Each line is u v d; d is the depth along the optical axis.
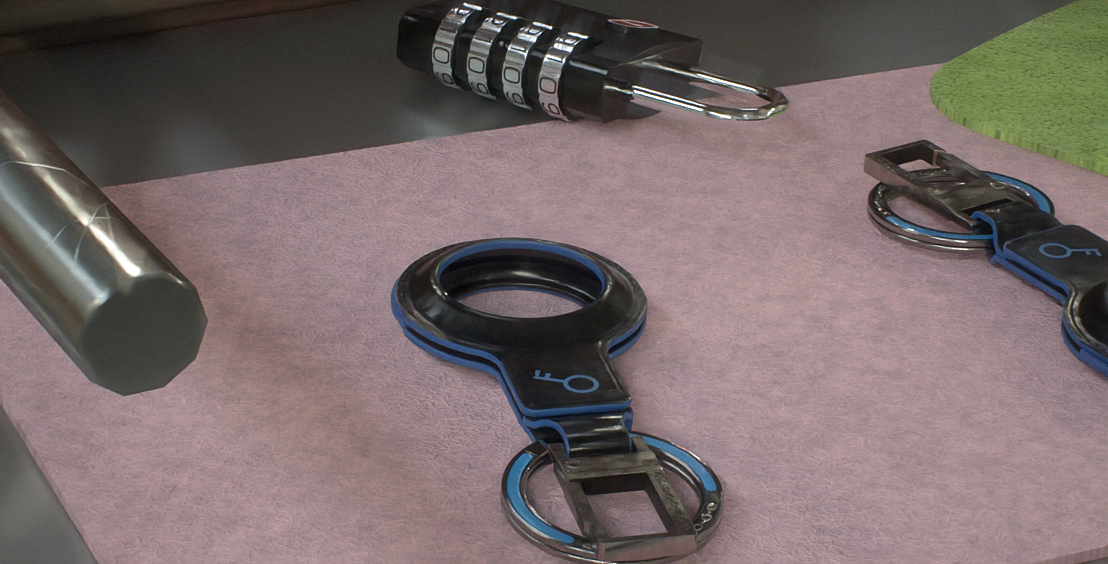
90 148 0.571
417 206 0.552
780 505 0.470
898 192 0.558
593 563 0.451
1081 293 0.521
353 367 0.500
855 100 0.603
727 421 0.491
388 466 0.474
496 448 0.480
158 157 0.569
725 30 0.635
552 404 0.479
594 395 0.482
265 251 0.534
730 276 0.535
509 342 0.495
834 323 0.522
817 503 0.471
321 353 0.504
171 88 0.596
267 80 0.602
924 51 0.631
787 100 0.577
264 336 0.507
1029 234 0.542
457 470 0.474
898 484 0.477
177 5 0.602
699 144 0.581
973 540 0.464
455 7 0.594
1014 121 0.593
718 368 0.506
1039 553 0.462
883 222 0.549
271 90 0.598
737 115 0.567
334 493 0.466
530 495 0.469
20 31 0.590
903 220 0.549
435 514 0.462
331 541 0.454
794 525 0.465
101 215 0.366
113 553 0.448
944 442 0.489
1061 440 0.492
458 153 0.572
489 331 0.496
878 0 0.654
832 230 0.553
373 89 0.601
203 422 0.482
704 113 0.568
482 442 0.481
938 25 0.644
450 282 0.522
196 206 0.548
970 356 0.514
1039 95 0.605
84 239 0.361
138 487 0.465
